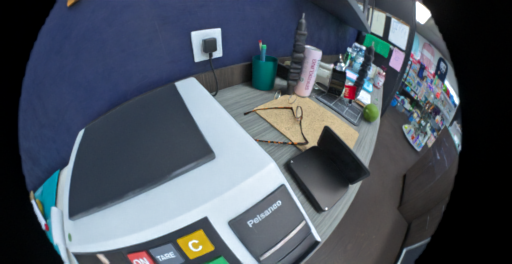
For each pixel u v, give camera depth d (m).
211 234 0.084
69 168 0.086
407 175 0.675
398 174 0.848
